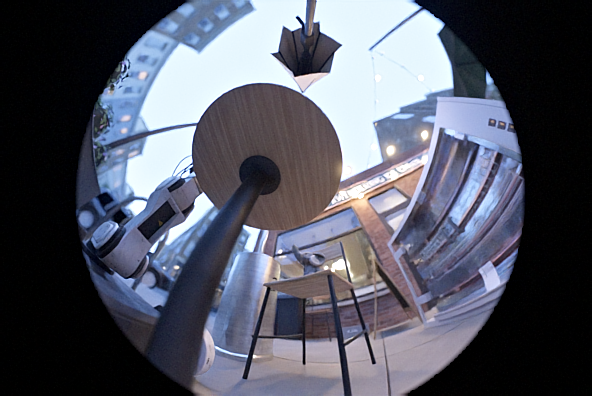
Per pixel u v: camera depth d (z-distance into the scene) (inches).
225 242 7.58
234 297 23.83
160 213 12.52
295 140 15.92
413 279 49.19
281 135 15.52
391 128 265.74
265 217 24.14
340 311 58.67
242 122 14.28
